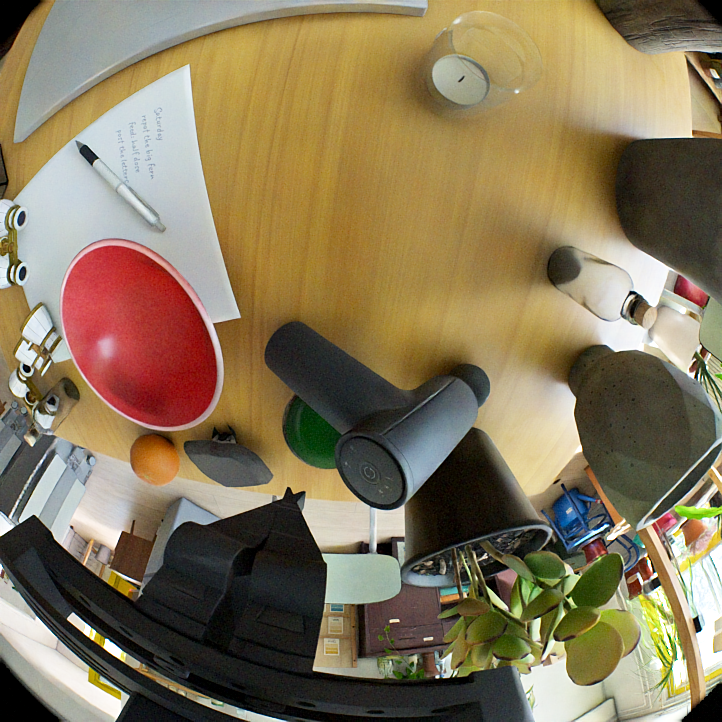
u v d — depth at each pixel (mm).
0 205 98
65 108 96
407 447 134
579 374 253
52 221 151
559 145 160
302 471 320
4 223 109
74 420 277
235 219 184
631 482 145
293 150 163
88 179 143
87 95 99
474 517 193
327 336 235
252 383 255
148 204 165
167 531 1389
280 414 274
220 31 104
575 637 72
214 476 274
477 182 179
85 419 276
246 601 76
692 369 765
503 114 151
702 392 127
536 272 214
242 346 235
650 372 165
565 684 919
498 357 254
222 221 183
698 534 772
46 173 124
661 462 125
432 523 208
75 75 73
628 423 161
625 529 1206
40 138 100
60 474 1033
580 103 138
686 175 91
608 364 209
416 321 232
